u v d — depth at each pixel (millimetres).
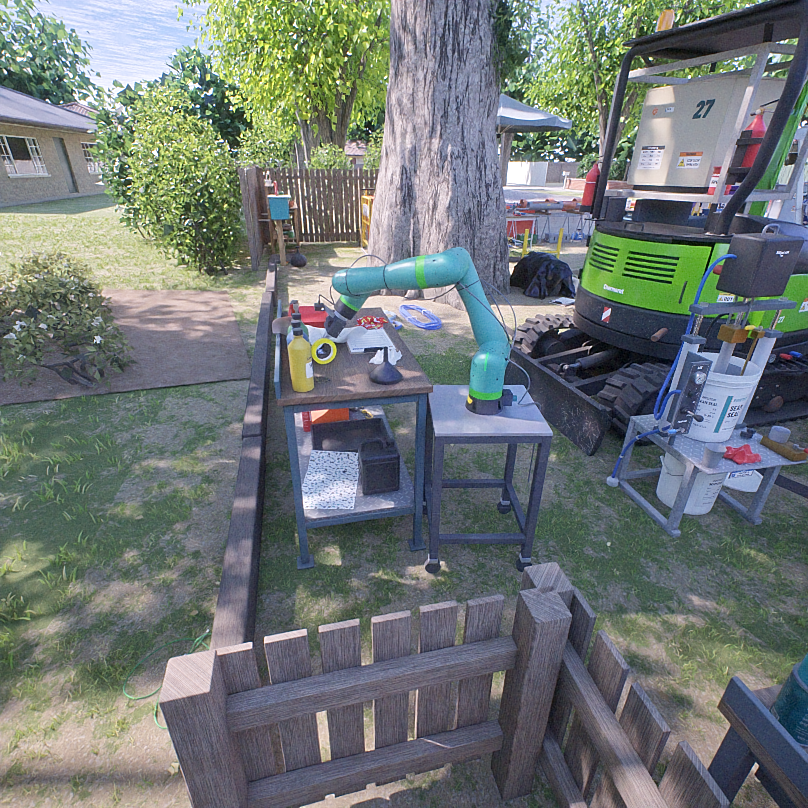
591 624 1074
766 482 2331
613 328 3267
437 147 5740
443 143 5729
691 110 3209
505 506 2434
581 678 1082
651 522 2382
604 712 1018
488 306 1937
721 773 946
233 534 2020
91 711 1558
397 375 1855
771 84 3073
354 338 2297
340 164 11064
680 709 1594
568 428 3140
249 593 1771
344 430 2683
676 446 2266
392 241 6264
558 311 5883
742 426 2426
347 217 10435
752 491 2657
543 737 1296
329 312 2052
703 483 2375
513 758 1268
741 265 2016
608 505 2532
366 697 1089
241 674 1026
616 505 2503
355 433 2660
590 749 1127
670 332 3010
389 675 1080
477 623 1132
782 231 2694
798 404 3513
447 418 1856
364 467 2091
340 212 10359
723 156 3167
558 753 1264
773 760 811
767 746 817
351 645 1065
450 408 1933
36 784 1396
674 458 2432
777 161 3651
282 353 2123
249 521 2093
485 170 6045
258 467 2465
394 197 6108
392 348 2182
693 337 2133
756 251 1948
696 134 3203
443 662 1109
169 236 6920
